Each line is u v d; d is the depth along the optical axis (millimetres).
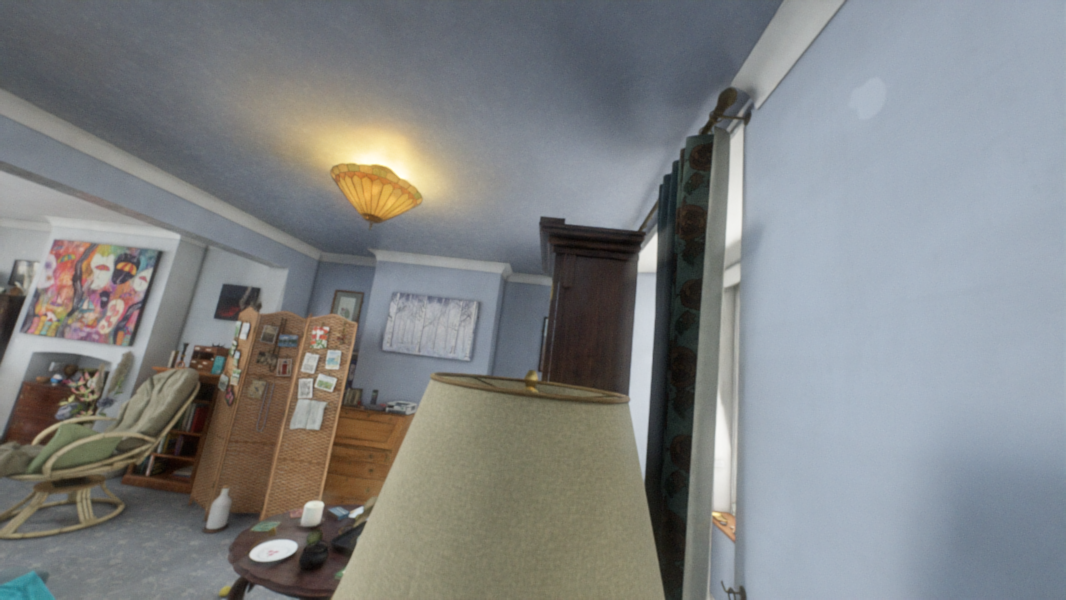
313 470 2666
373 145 1709
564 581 273
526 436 310
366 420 3036
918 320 546
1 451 2374
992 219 466
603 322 1051
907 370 554
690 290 1136
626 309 1055
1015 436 419
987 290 463
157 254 3681
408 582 279
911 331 555
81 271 3675
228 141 1833
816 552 691
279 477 2653
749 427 962
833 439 680
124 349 3550
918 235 561
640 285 2976
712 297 1057
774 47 964
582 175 1751
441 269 3566
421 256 3536
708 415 989
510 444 307
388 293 3540
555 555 278
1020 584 401
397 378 3385
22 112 1716
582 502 300
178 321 3826
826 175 778
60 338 3593
